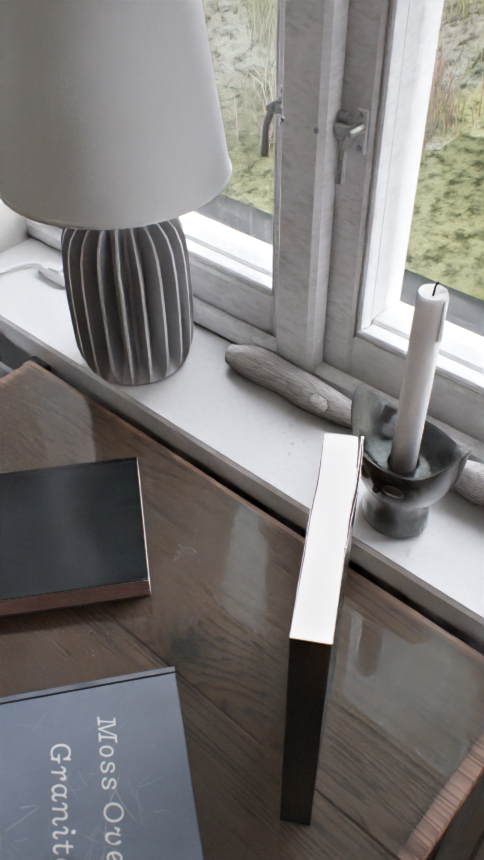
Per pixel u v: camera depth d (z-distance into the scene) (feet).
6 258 3.297
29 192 2.092
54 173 2.025
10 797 1.604
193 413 2.571
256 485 2.374
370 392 2.106
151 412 2.589
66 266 2.476
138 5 1.830
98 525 2.178
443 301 1.722
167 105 1.980
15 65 1.916
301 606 1.246
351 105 2.076
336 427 2.514
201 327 3.038
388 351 2.466
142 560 2.080
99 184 2.024
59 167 2.012
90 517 2.201
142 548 2.110
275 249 2.553
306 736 1.405
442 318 1.746
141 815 1.575
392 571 2.134
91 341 2.549
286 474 2.365
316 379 2.527
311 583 1.278
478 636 2.028
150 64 1.907
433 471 2.063
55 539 2.140
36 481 2.313
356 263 2.348
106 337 2.505
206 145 2.129
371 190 2.190
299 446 2.452
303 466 2.388
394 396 2.530
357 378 2.603
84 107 1.919
